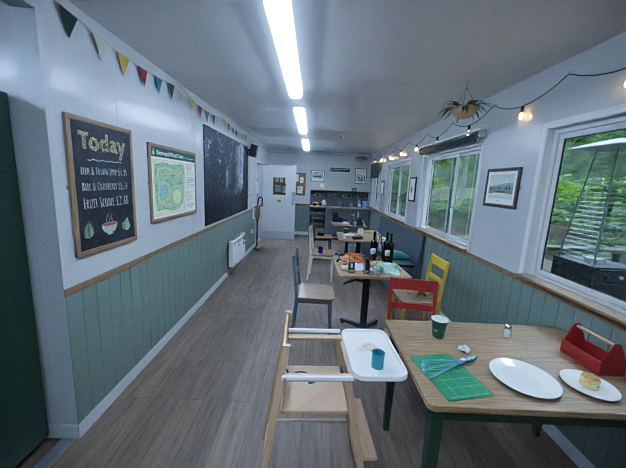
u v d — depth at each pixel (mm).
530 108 2210
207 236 3695
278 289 4224
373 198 8039
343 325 3245
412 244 4462
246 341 2834
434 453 1195
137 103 2135
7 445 1446
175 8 1534
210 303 3649
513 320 2281
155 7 1533
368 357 1418
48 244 1526
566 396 1205
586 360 1410
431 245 3891
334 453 1704
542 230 2115
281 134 5565
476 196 2873
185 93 2904
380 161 6897
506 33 1625
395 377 1263
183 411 1956
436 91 2659
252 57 2106
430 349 1507
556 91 1976
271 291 4136
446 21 1536
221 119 4044
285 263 5568
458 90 2604
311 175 8375
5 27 1352
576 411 1124
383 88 2646
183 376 2298
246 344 2783
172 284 2805
